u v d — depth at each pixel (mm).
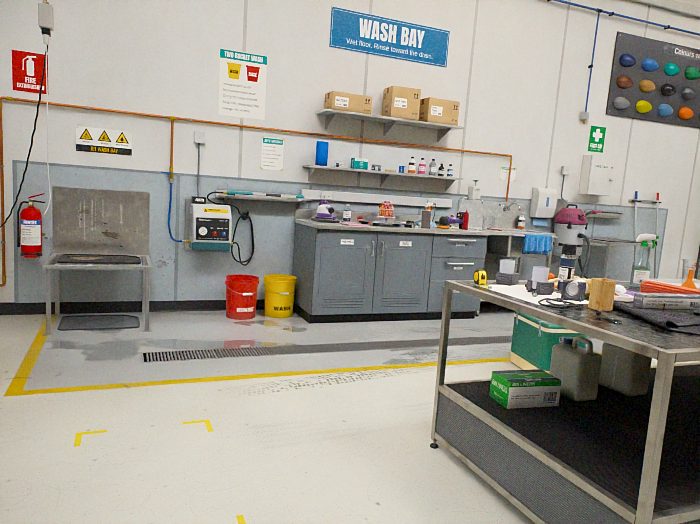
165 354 3794
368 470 2409
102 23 4499
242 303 4876
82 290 4734
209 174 4992
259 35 4978
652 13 6686
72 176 4576
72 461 2325
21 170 4434
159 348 3924
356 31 5311
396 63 5524
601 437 2157
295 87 5172
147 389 3155
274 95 5108
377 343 4437
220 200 5044
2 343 3810
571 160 6562
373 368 3804
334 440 2673
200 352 3889
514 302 2131
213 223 4773
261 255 5286
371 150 5562
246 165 5106
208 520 1982
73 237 4645
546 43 6174
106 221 4722
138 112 4694
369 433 2777
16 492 2084
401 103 5317
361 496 2202
